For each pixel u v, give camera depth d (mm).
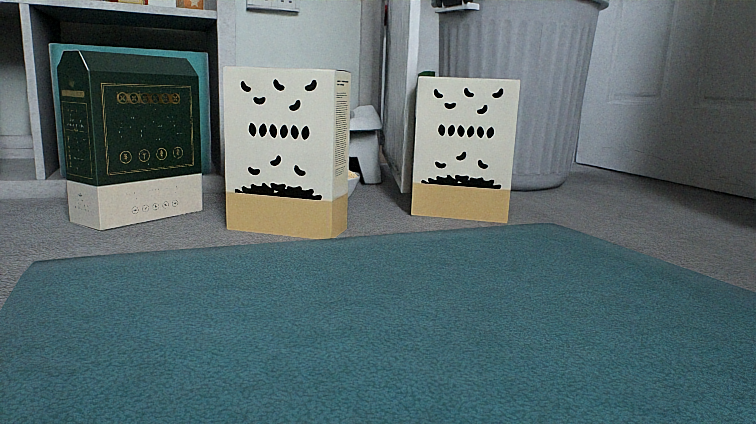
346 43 1639
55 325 526
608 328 570
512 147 1027
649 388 455
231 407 404
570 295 660
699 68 1539
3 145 1368
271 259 751
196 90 1001
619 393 445
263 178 896
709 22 1508
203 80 1195
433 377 458
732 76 1447
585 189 1486
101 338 503
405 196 1287
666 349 527
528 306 621
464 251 826
